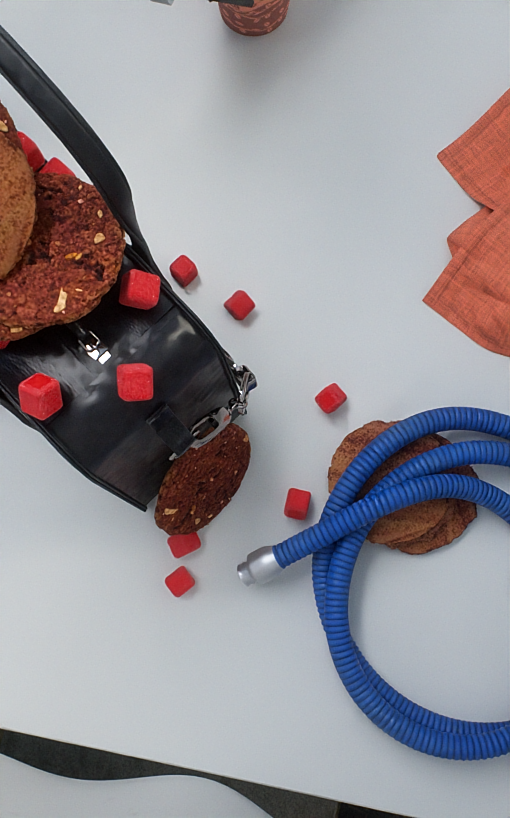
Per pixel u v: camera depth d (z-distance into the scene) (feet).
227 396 1.832
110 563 2.062
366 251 2.176
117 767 4.359
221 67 2.254
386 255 2.174
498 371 2.127
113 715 2.009
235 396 1.859
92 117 2.235
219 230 2.187
